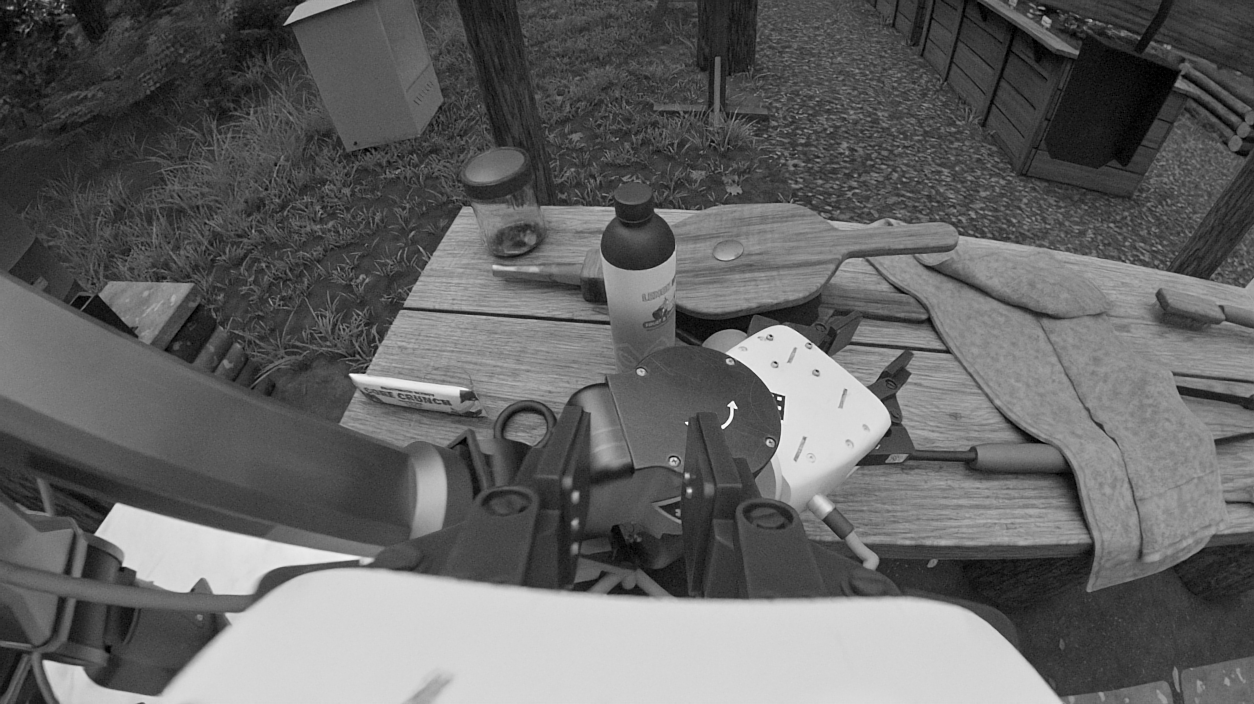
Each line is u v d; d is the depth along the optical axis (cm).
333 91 203.6
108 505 111.0
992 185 163.2
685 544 11.3
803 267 42.3
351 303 155.4
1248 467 27.6
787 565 6.8
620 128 211.3
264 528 11.8
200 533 34.6
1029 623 71.2
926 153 180.5
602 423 15.6
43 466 7.5
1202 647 53.8
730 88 231.3
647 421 15.8
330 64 192.5
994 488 34.4
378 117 216.9
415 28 216.3
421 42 224.6
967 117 202.4
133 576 23.4
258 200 221.9
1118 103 33.5
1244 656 48.3
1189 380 35.7
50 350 7.7
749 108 206.8
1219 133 192.9
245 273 178.7
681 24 316.7
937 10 228.8
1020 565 65.9
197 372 11.4
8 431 6.4
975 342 43.6
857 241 42.0
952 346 43.6
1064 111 36.0
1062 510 31.6
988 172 169.4
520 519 8.0
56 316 8.2
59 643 15.5
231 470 10.9
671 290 34.7
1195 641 55.3
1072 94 34.3
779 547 7.2
